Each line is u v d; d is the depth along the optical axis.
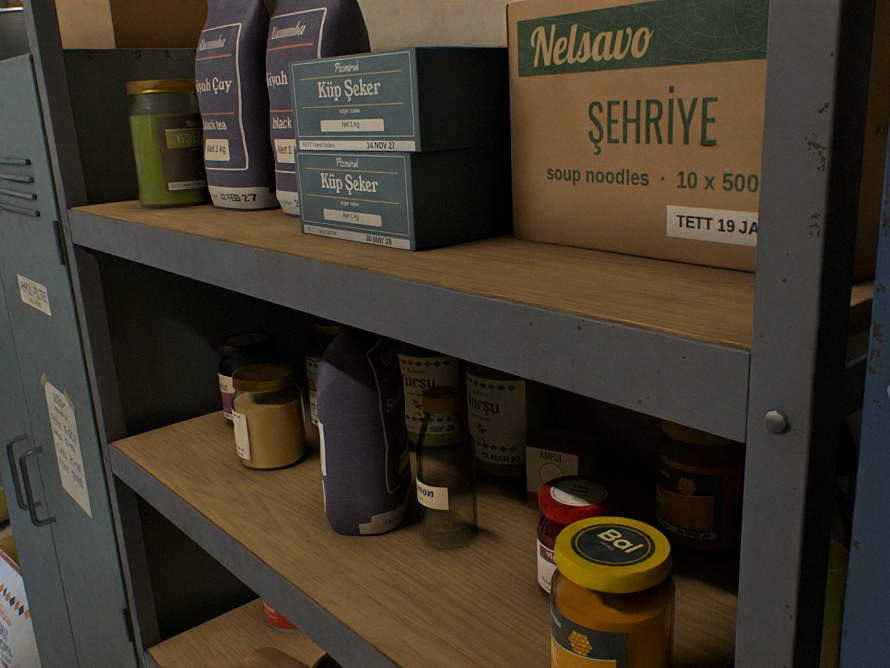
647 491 0.956
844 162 0.334
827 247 0.337
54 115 1.061
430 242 0.656
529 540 0.865
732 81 0.496
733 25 0.489
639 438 1.009
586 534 0.616
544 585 0.753
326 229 0.739
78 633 1.609
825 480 0.376
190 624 1.370
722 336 0.391
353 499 0.874
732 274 0.517
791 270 0.348
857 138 0.338
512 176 0.668
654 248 0.570
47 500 1.564
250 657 1.157
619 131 0.571
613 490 0.746
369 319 0.601
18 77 1.125
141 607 1.259
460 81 0.640
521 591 0.777
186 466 1.088
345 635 0.739
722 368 0.385
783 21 0.328
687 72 0.519
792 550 0.376
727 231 0.521
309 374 1.173
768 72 0.337
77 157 1.087
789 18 0.326
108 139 1.151
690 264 0.552
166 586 1.330
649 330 0.414
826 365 0.356
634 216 0.577
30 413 1.515
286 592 0.817
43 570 1.743
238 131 0.925
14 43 1.500
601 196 0.596
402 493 0.902
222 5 0.953
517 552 0.843
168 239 0.852
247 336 1.212
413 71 0.612
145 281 1.220
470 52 0.642
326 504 0.892
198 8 1.251
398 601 0.771
